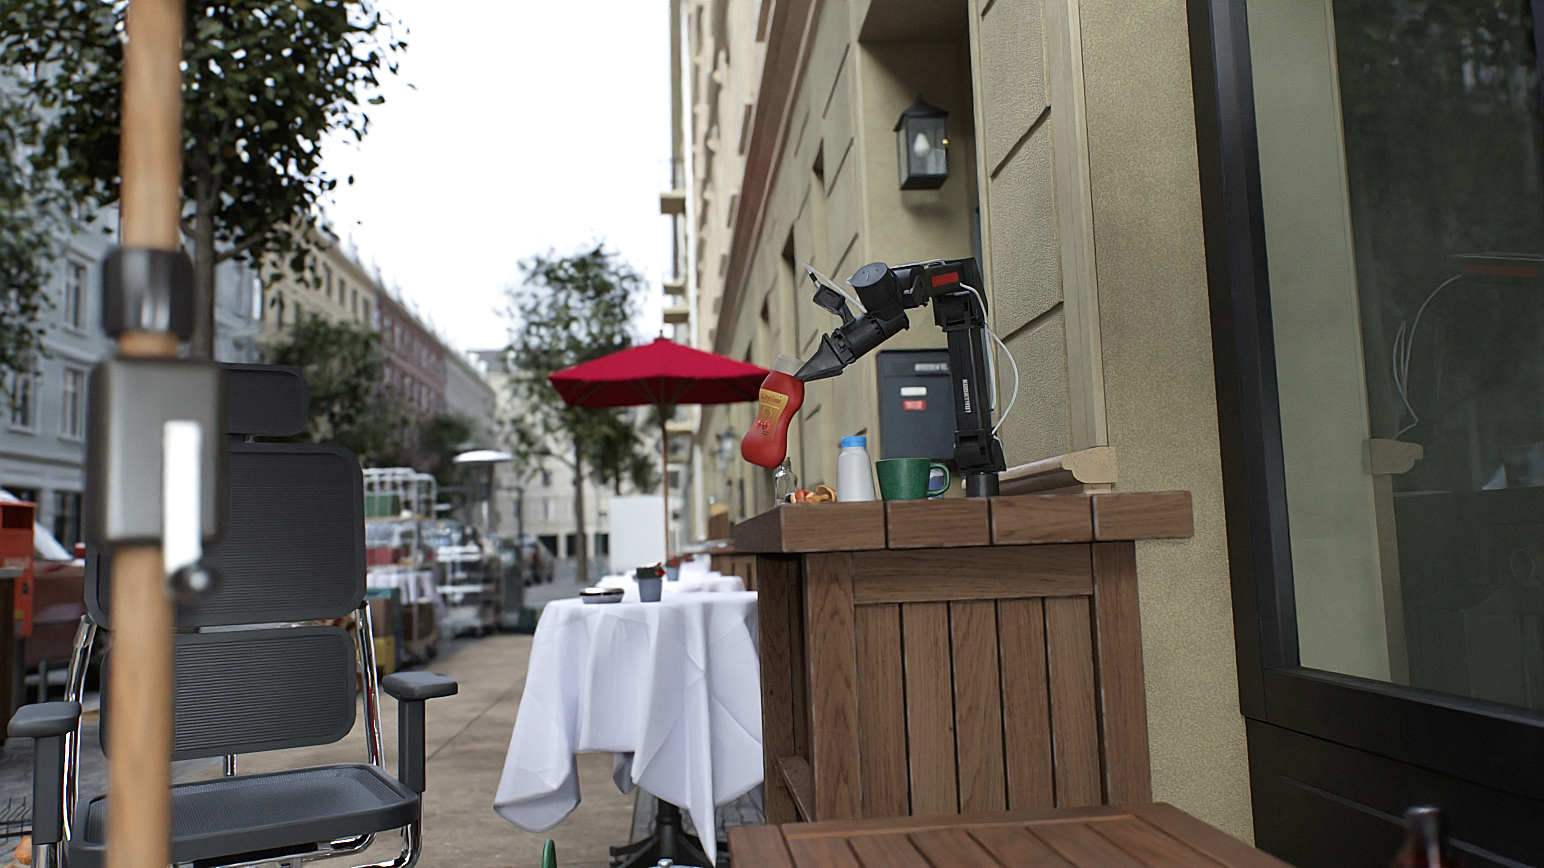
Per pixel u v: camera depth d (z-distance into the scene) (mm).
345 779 2163
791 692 2286
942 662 1474
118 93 7156
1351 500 2007
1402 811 1528
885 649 1470
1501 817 1344
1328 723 1683
